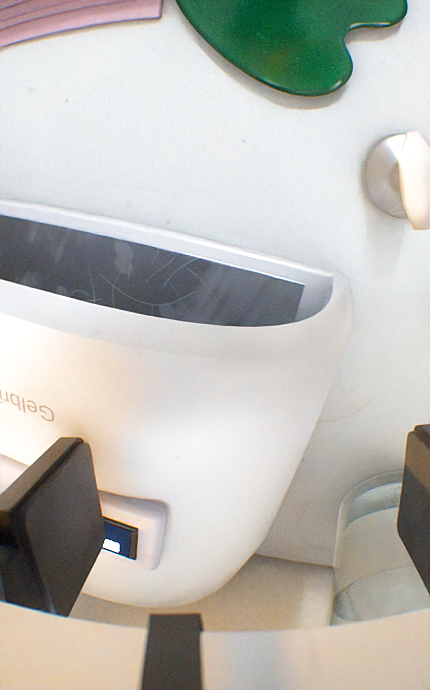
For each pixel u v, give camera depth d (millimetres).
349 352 176
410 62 117
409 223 146
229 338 104
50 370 96
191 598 166
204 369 95
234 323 173
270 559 267
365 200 146
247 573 256
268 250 162
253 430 108
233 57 125
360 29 114
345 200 147
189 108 142
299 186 148
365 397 184
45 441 109
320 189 147
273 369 101
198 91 138
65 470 86
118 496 115
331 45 116
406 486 96
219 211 159
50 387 98
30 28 129
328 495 217
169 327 103
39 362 95
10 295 102
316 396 119
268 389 102
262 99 136
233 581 249
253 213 157
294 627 221
